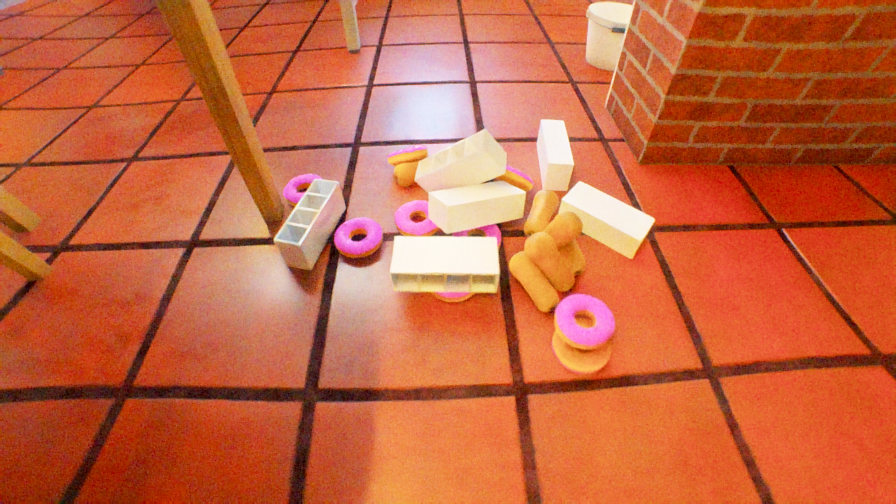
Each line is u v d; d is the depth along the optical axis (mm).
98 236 902
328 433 617
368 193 992
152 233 907
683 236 896
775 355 695
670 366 688
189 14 563
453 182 910
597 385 673
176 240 893
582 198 890
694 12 767
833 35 798
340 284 812
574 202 881
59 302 774
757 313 756
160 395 652
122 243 889
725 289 797
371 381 678
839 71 862
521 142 1132
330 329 744
